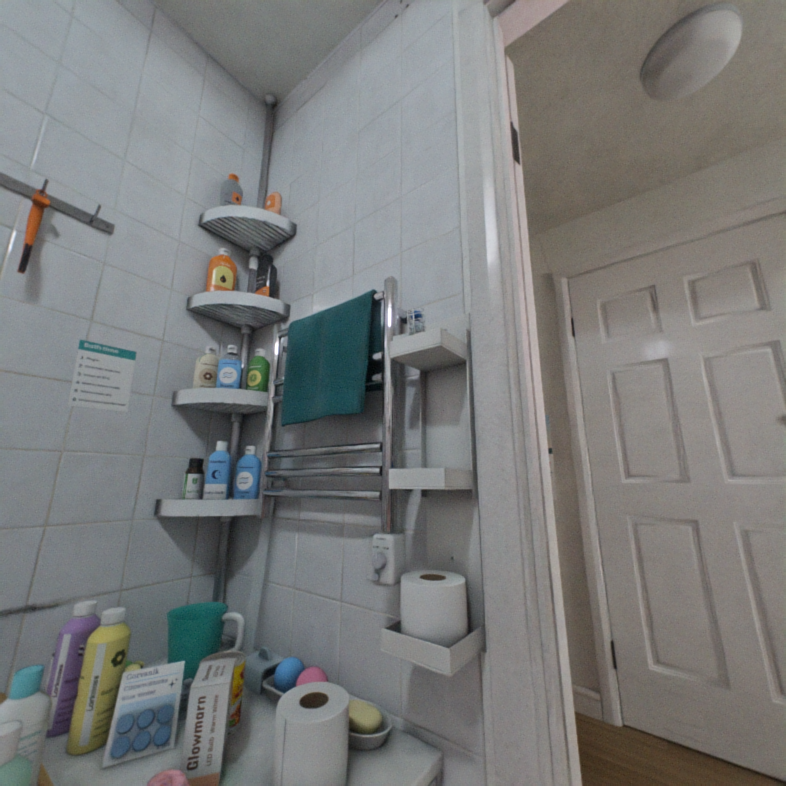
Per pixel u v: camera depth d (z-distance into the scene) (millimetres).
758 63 1278
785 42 1221
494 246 703
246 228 1138
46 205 809
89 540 824
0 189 793
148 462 935
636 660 1504
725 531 1419
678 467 1544
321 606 806
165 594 924
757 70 1299
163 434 971
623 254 1813
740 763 1292
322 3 1118
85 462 837
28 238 790
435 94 901
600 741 1404
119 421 898
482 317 684
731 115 1453
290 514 926
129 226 978
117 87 1006
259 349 1060
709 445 1494
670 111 1435
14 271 790
